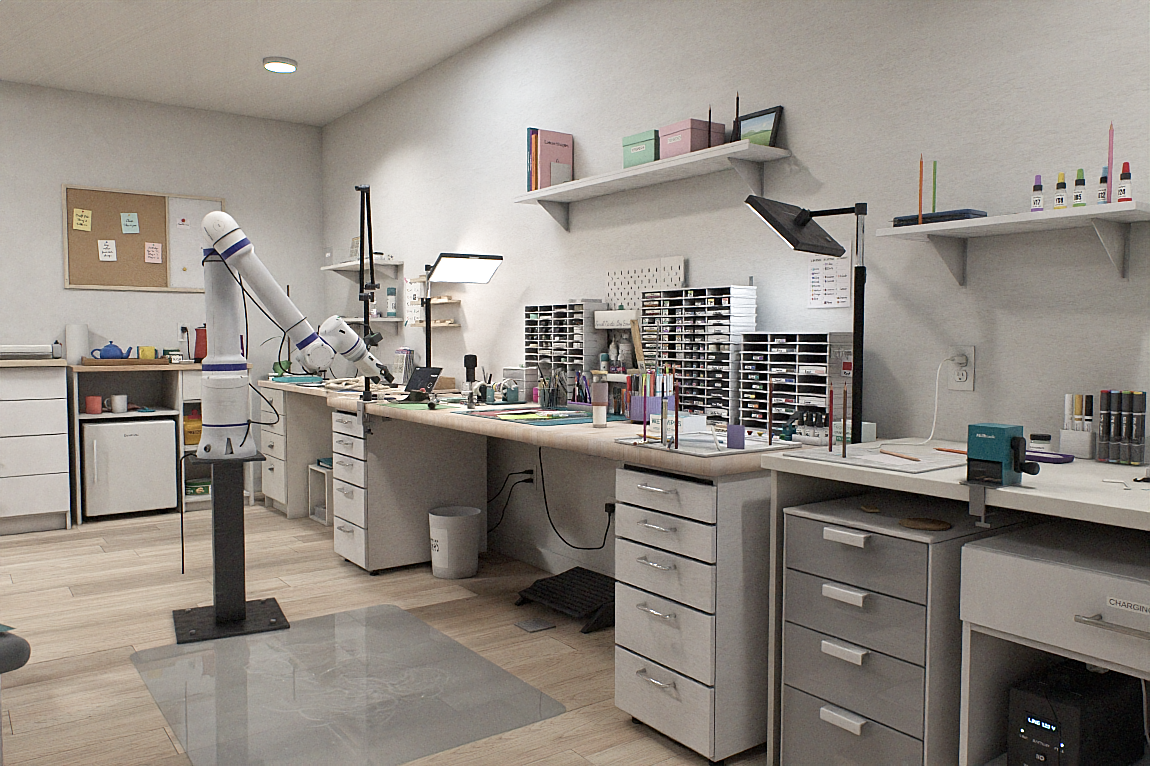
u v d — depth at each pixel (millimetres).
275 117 5655
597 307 3339
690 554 2077
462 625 3110
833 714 1864
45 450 4535
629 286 3288
